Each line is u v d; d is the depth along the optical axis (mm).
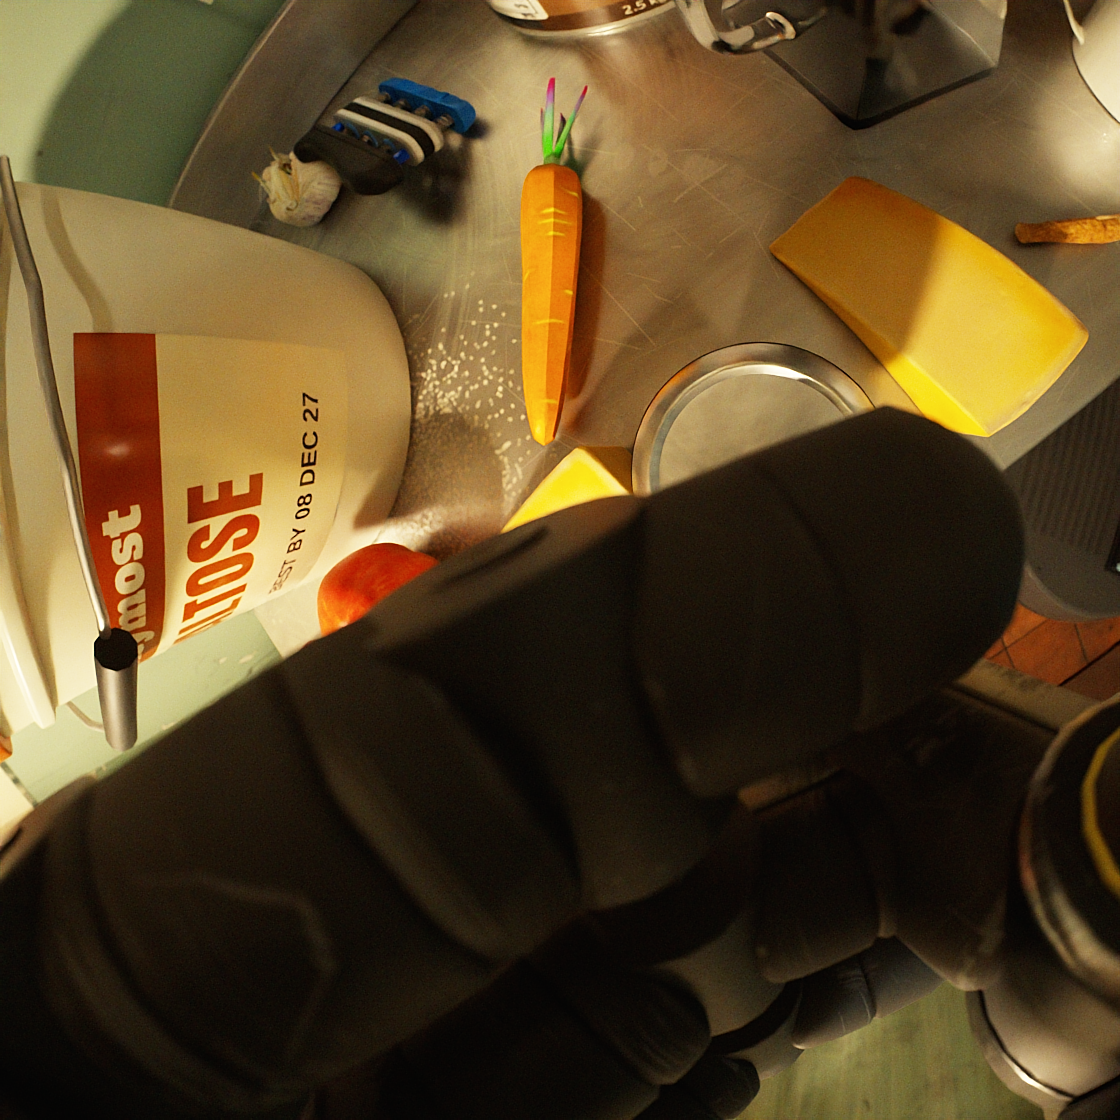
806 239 156
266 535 185
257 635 1086
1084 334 92
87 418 88
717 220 171
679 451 105
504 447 241
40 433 74
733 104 145
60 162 97
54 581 91
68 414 81
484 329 224
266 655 1259
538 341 188
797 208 157
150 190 173
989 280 112
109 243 82
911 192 135
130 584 123
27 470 72
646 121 161
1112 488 501
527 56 160
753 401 96
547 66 160
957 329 124
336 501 220
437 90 180
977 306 117
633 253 188
